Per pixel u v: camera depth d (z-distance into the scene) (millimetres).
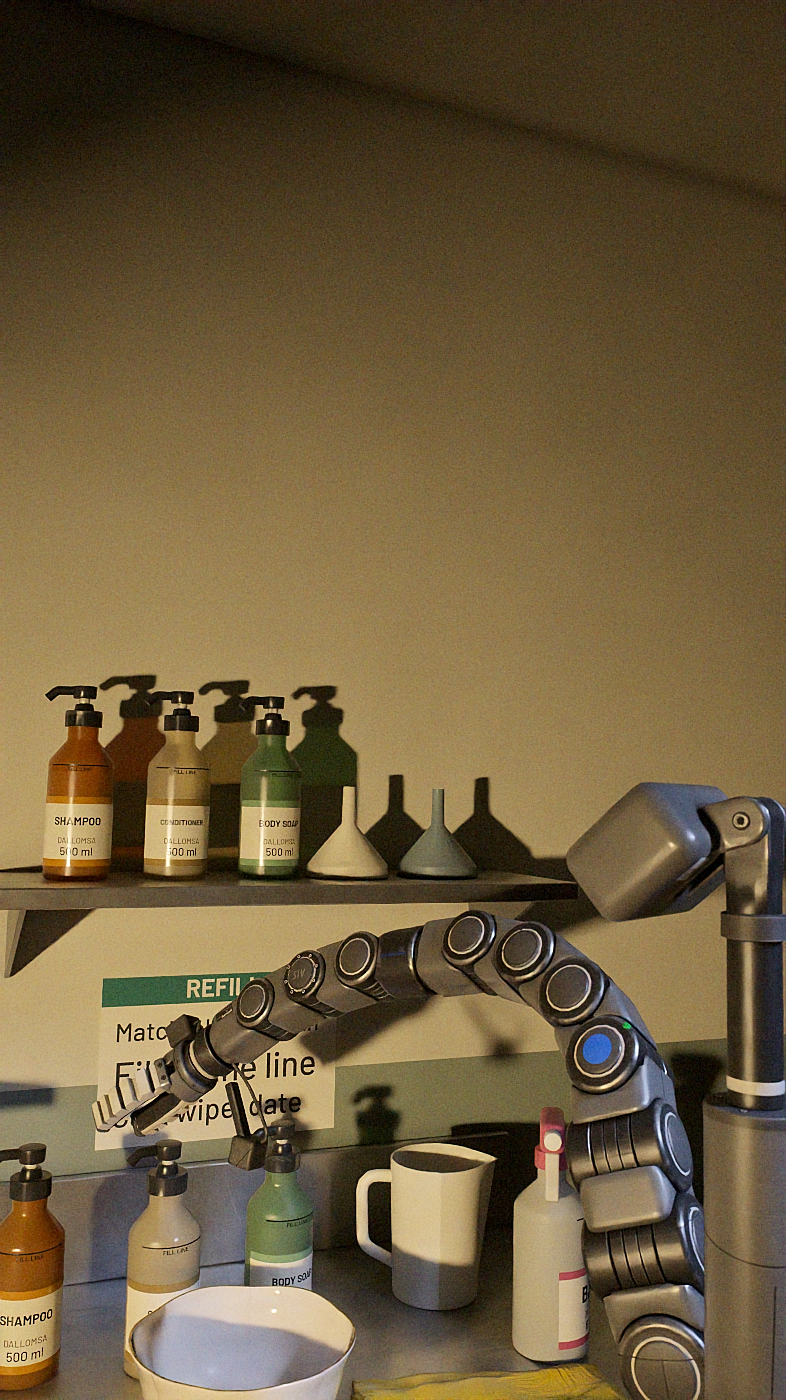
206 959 1406
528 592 1623
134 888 1162
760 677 1771
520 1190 1546
